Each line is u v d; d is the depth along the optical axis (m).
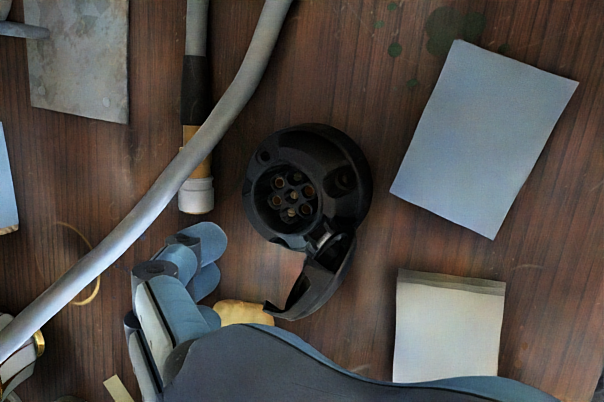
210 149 0.274
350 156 0.260
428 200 0.254
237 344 0.084
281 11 0.259
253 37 0.264
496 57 0.224
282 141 0.257
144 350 0.117
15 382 0.413
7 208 0.404
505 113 0.228
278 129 0.298
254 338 0.085
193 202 0.308
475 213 0.245
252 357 0.081
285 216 0.274
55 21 0.342
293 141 0.254
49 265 0.418
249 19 0.287
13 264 0.437
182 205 0.311
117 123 0.347
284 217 0.272
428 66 0.254
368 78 0.268
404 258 0.287
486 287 0.259
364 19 0.261
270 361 0.080
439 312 0.267
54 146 0.378
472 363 0.267
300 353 0.084
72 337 0.431
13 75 0.376
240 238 0.330
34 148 0.388
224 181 0.323
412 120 0.265
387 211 0.284
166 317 0.102
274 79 0.290
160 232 0.357
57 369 0.452
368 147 0.278
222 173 0.322
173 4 0.304
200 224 0.155
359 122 0.277
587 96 0.229
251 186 0.284
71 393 0.453
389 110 0.268
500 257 0.265
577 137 0.235
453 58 0.231
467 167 0.241
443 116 0.239
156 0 0.308
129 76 0.332
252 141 0.307
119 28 0.322
